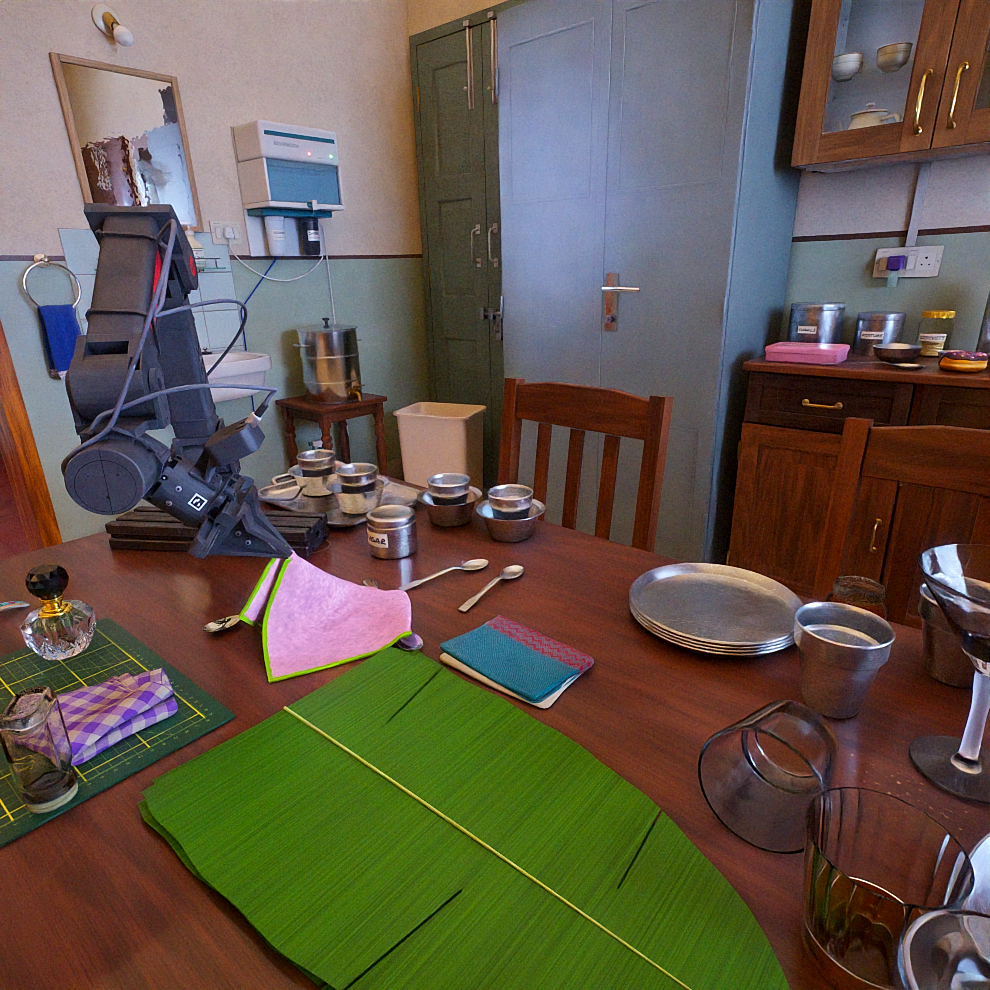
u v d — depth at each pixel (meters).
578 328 2.364
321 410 2.762
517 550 0.970
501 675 0.664
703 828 0.492
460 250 3.262
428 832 0.482
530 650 0.705
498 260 3.117
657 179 2.034
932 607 0.632
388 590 0.861
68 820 0.518
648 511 1.247
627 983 0.381
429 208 3.322
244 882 0.449
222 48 2.571
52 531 2.465
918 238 2.062
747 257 2.039
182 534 0.988
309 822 0.494
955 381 1.709
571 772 0.534
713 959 0.393
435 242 3.356
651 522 1.255
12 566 0.967
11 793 0.544
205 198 2.628
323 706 0.623
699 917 0.417
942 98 1.719
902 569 0.992
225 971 0.405
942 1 1.675
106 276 0.679
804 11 1.966
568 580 0.875
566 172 2.234
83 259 2.364
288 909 0.430
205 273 2.681
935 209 2.017
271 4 2.675
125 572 0.936
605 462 1.310
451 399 3.600
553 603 0.817
